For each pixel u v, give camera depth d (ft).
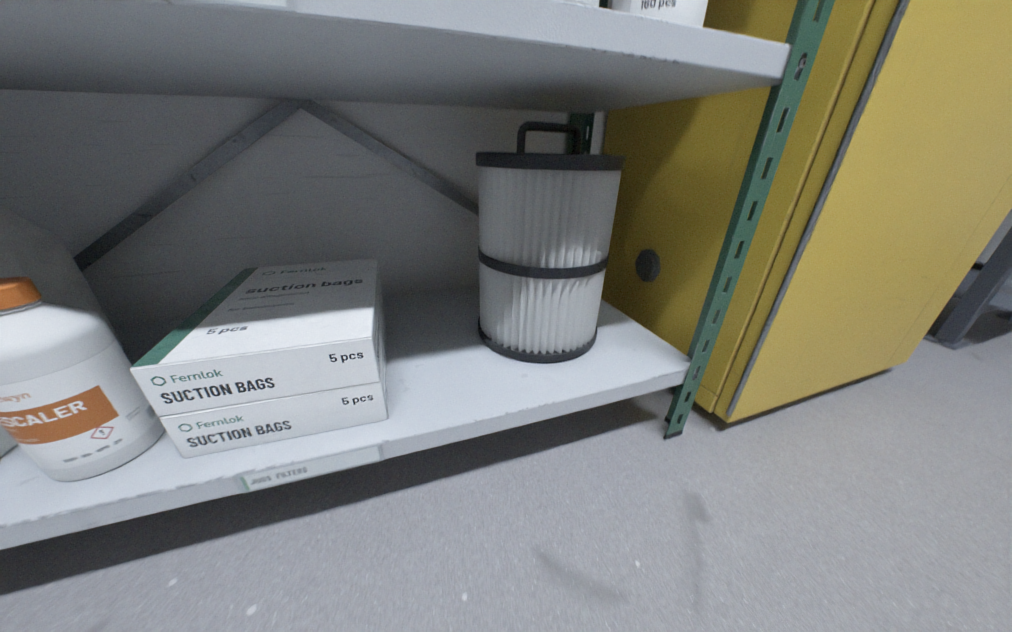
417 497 1.562
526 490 1.605
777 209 1.462
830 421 2.031
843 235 1.440
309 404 1.205
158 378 1.009
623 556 1.337
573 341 1.735
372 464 1.723
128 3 0.606
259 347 1.090
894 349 2.229
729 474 1.688
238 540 1.363
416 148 2.187
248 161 1.924
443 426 1.319
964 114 1.357
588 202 1.385
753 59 1.053
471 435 1.381
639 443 1.873
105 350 1.042
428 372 1.638
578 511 1.511
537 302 1.605
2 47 0.855
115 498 1.009
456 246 2.574
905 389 2.321
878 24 1.085
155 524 1.410
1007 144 1.577
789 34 1.165
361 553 1.334
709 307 1.514
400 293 2.591
